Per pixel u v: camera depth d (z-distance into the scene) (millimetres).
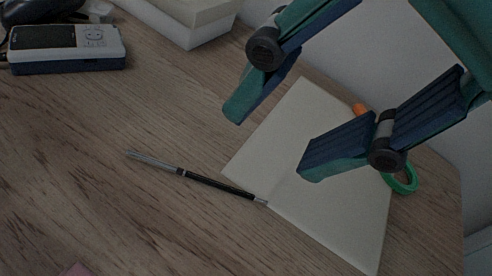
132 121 269
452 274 283
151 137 265
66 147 229
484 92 73
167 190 237
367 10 383
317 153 135
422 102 93
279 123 341
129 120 269
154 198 228
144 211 219
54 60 260
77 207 202
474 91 74
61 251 180
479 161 411
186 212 230
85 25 290
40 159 214
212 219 234
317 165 130
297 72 434
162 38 372
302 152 322
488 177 415
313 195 287
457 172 420
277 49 91
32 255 171
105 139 247
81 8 320
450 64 362
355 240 269
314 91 414
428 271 274
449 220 338
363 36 407
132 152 239
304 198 280
